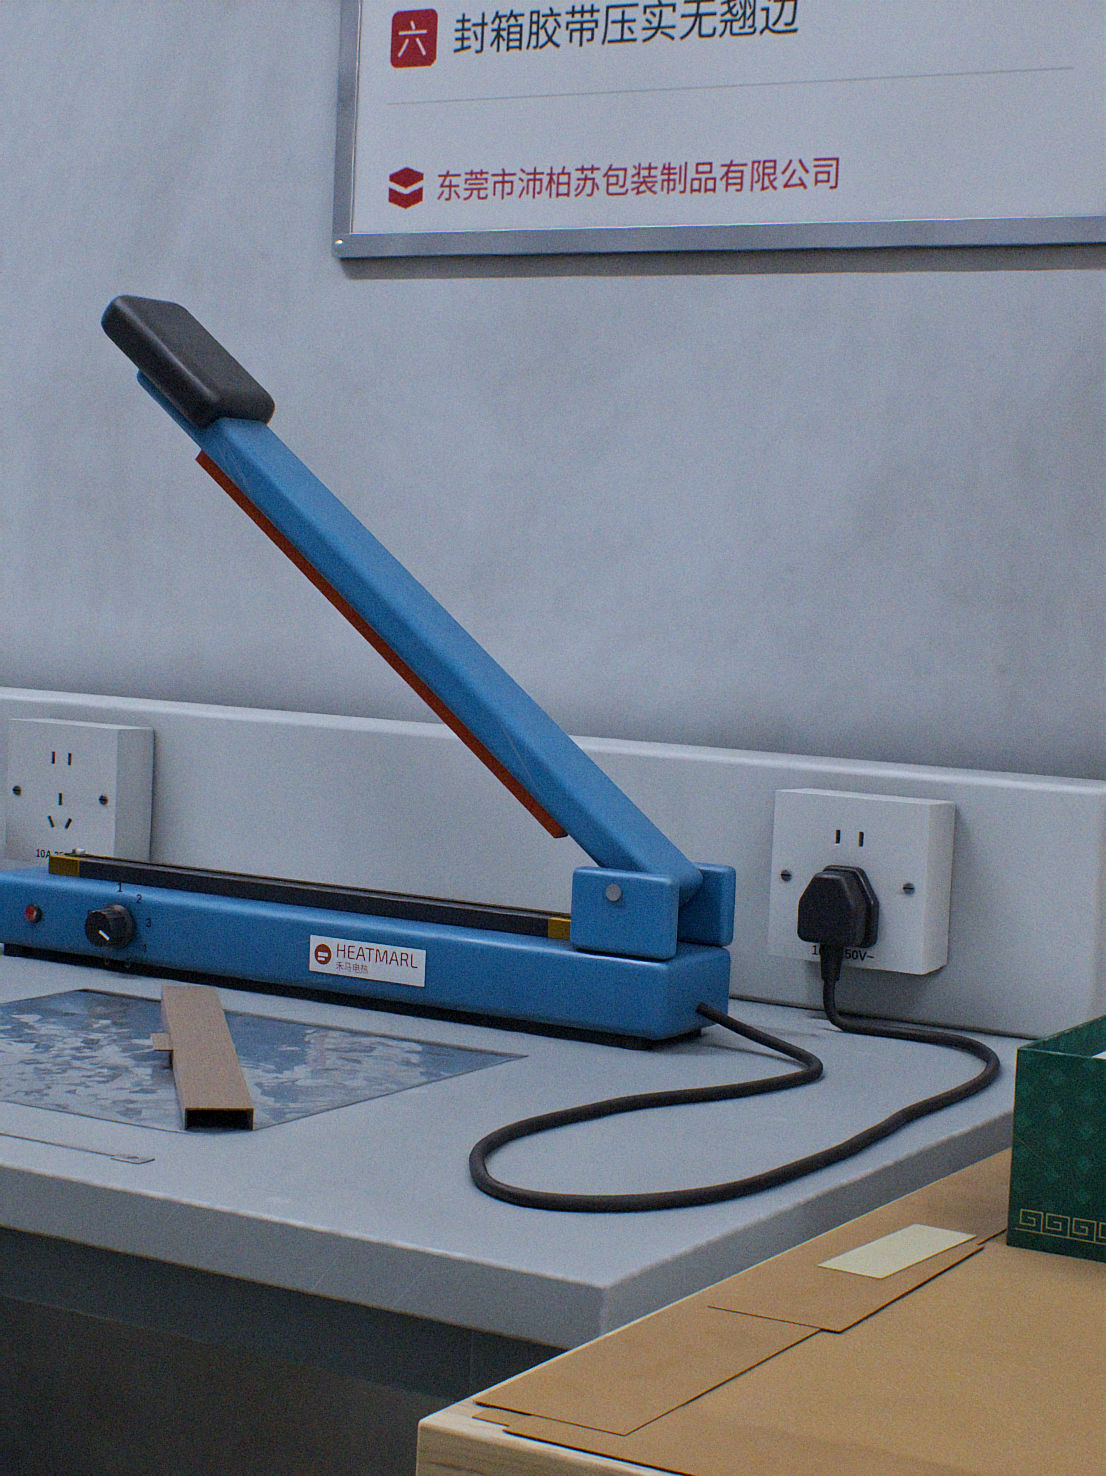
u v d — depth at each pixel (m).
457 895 1.537
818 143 1.486
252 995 1.396
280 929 1.389
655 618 1.557
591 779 1.334
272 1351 0.994
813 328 1.499
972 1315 0.860
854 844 1.372
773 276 1.511
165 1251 0.969
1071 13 1.410
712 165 1.519
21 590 1.798
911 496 1.474
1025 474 1.440
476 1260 0.903
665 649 1.554
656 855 1.308
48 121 1.771
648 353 1.552
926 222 1.454
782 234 1.497
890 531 1.481
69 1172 0.996
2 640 1.808
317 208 1.665
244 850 1.613
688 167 1.527
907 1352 0.816
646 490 1.556
